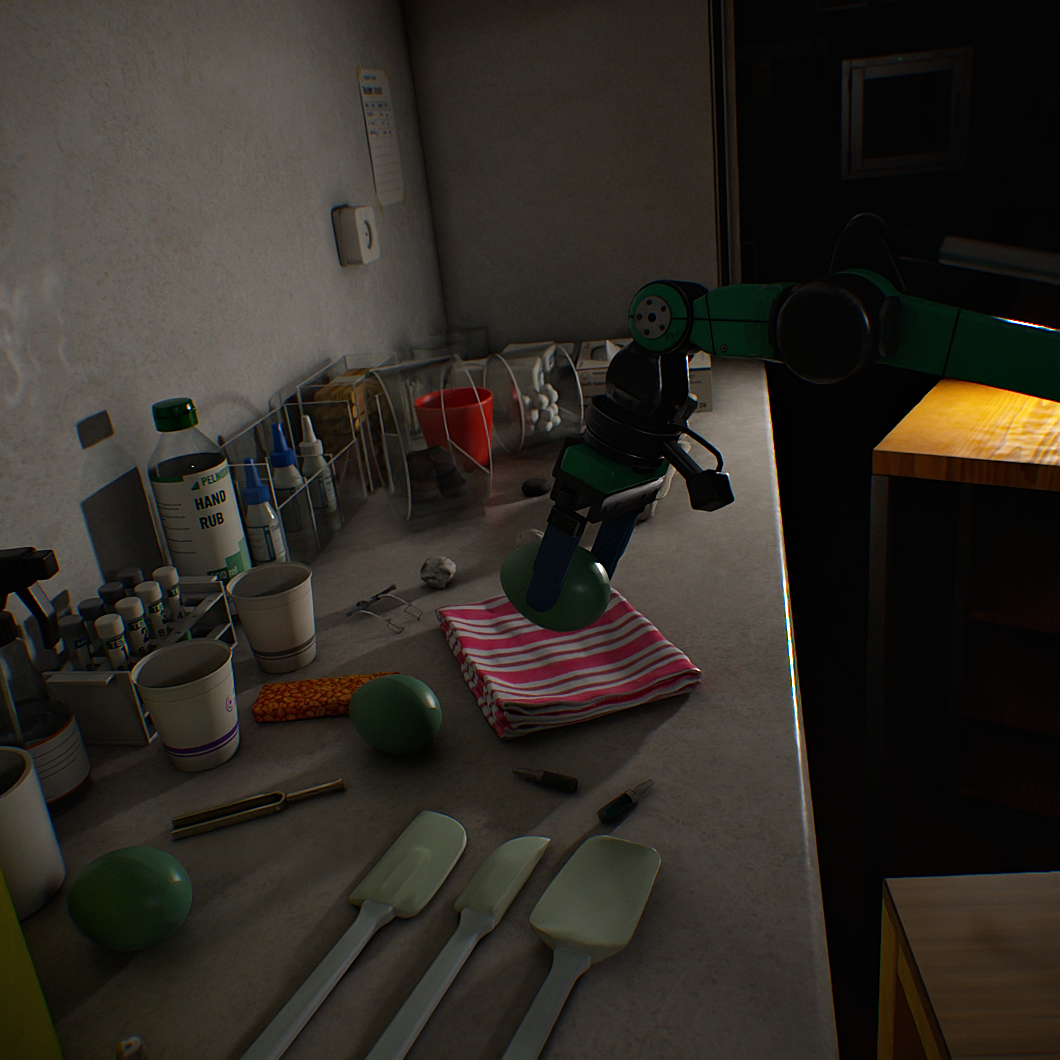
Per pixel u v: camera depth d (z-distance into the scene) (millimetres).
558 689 801
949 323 488
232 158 1176
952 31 4894
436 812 683
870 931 1618
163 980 576
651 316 560
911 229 519
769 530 1076
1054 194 5092
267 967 577
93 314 917
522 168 1872
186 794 742
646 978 541
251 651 943
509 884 600
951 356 493
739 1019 511
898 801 2152
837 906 1895
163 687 787
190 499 937
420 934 588
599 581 636
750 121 5214
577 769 720
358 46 1580
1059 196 5091
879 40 4965
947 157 5065
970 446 1288
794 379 5360
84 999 569
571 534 592
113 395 943
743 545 1047
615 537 663
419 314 1843
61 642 862
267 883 643
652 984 537
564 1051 504
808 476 4003
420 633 941
